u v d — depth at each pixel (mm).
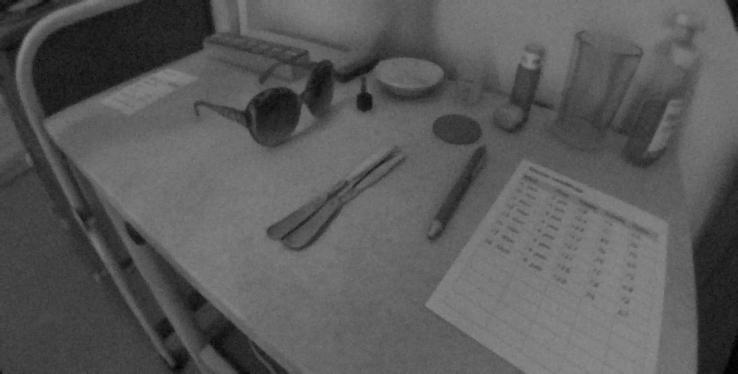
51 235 1300
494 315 226
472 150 374
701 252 384
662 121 319
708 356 279
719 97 335
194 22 777
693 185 395
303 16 653
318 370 200
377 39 583
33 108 418
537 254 265
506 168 350
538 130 408
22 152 1602
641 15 355
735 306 259
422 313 229
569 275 249
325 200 303
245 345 790
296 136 393
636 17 359
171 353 887
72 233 1314
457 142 381
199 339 761
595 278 246
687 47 289
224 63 565
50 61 554
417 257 264
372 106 450
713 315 302
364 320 225
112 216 518
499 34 465
